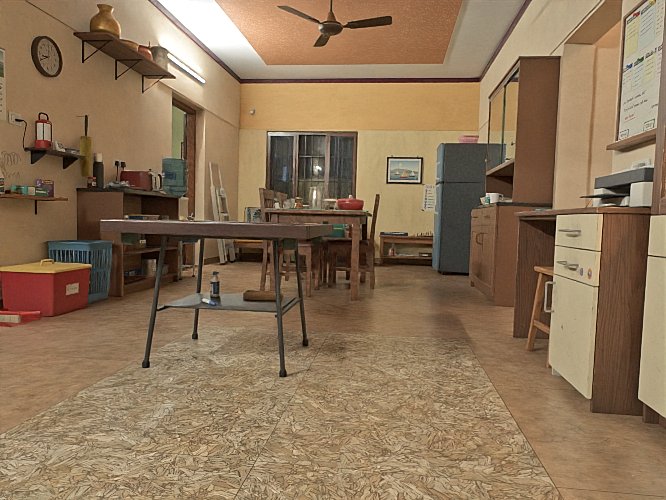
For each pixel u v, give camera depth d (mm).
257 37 6057
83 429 1528
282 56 6740
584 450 1481
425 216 7751
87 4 4007
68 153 3634
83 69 4006
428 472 1324
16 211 3348
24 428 1523
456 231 6291
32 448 1396
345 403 1806
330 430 1571
